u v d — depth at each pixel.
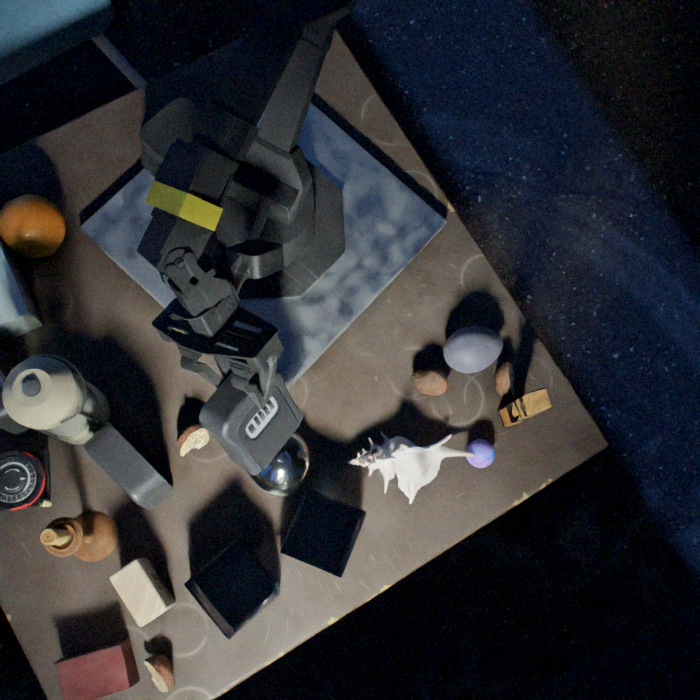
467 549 1.758
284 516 1.026
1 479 0.966
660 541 1.791
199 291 0.774
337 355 1.078
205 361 1.064
